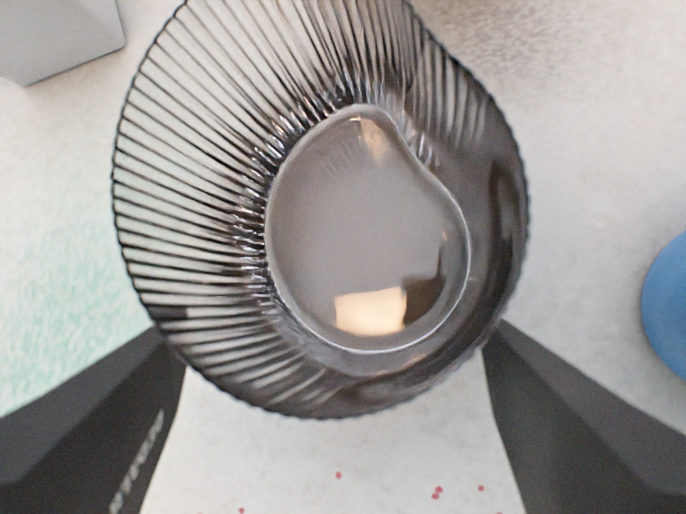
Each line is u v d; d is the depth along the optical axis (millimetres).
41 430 80
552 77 185
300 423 188
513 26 189
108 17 201
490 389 120
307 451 187
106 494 91
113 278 204
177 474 193
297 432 188
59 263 208
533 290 180
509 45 188
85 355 203
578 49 184
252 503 188
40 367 205
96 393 90
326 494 184
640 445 79
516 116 186
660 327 148
